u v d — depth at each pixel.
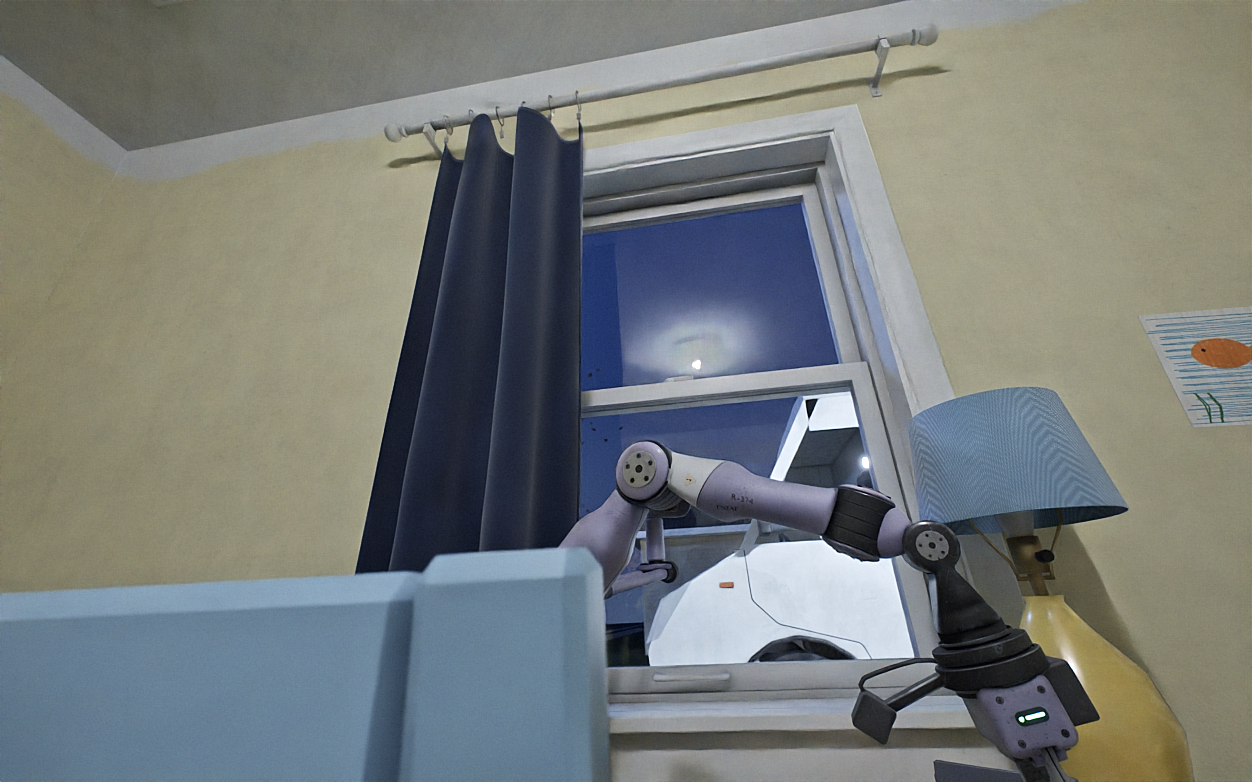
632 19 1.353
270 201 1.429
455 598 0.077
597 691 0.080
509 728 0.071
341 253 1.295
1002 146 1.096
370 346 1.153
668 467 0.483
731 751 0.723
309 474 1.041
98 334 1.318
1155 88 1.094
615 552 0.486
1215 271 0.908
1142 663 0.699
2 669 0.084
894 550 0.382
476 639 0.075
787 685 0.827
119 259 1.432
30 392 1.271
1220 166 0.992
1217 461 0.785
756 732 0.728
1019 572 0.643
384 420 1.065
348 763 0.074
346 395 1.108
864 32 1.317
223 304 1.288
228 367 1.197
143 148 1.649
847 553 0.397
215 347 1.231
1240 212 0.946
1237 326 0.861
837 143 1.174
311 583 0.089
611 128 1.323
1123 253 0.950
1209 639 0.698
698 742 0.734
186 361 1.227
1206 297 0.891
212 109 1.536
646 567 0.869
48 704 0.081
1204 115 1.046
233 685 0.080
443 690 0.073
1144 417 0.828
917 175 1.101
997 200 1.043
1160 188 0.993
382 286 1.224
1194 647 0.697
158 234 1.450
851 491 0.404
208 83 1.463
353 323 1.190
